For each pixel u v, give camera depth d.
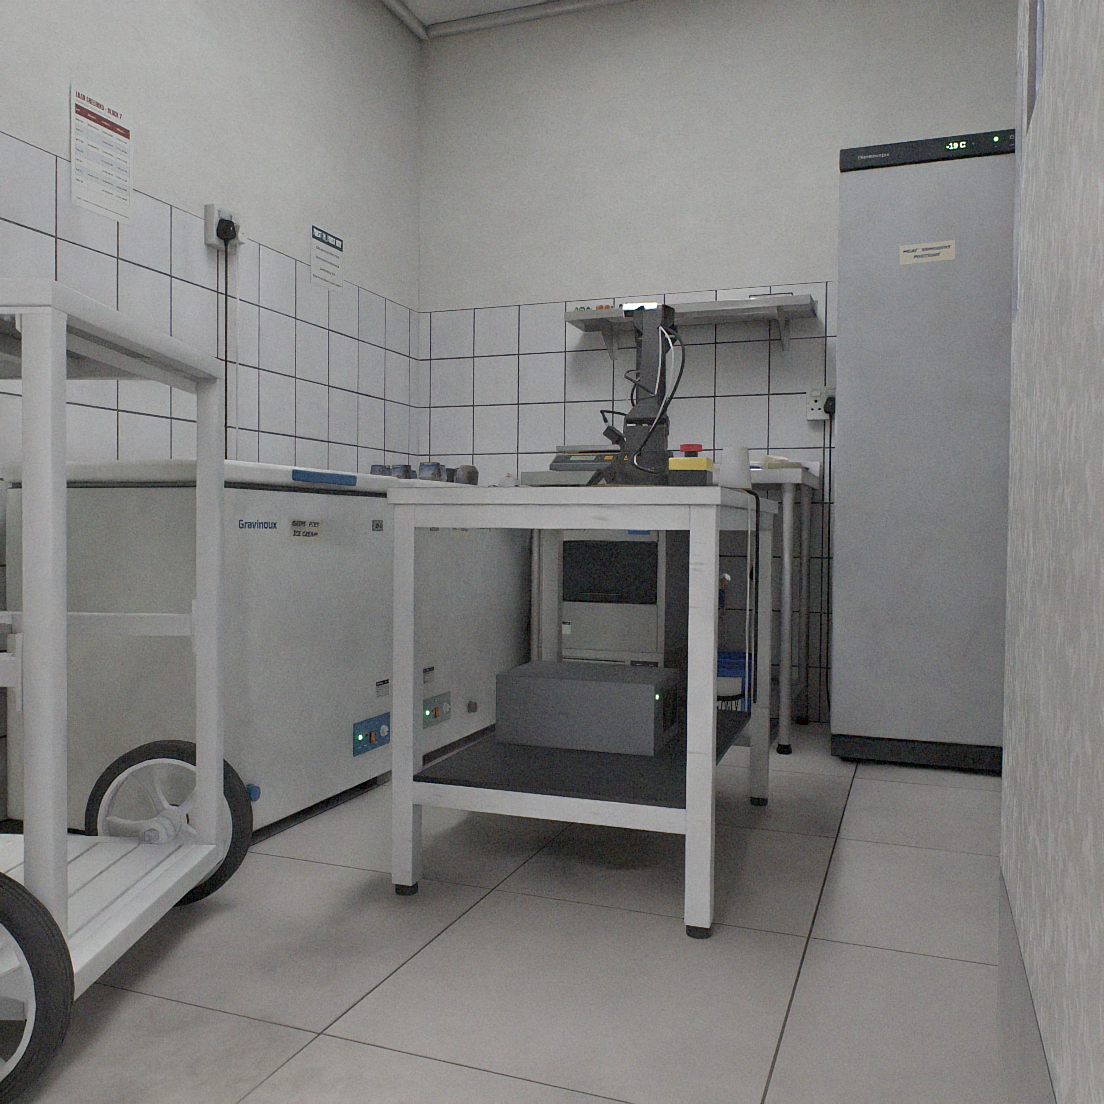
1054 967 0.847
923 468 2.901
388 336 3.984
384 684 2.693
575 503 1.765
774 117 3.678
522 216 4.045
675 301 3.823
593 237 3.939
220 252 3.026
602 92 3.913
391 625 2.725
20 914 1.143
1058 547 0.876
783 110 3.666
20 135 2.353
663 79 3.825
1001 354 2.821
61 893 1.222
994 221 2.820
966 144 2.841
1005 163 2.807
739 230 3.732
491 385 4.107
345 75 3.658
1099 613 0.669
